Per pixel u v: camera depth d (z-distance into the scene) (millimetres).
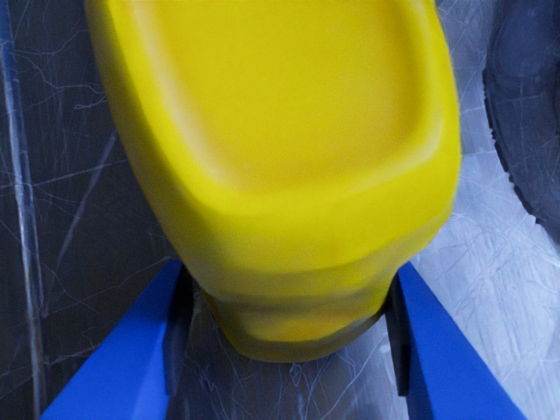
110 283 239
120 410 141
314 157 96
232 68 100
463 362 154
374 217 97
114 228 244
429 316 170
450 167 99
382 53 100
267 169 96
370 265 107
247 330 160
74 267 241
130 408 141
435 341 161
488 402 143
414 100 98
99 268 241
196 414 229
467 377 150
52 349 234
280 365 232
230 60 100
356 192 94
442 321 168
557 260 241
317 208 94
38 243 243
